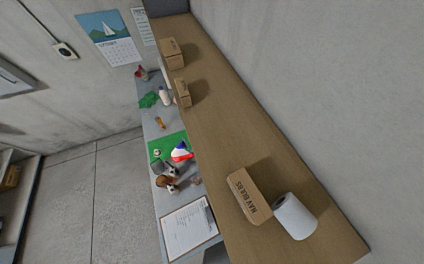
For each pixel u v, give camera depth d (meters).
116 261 1.375
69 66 1.196
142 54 1.338
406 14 0.146
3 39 0.932
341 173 0.273
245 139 0.389
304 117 0.312
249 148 0.375
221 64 0.567
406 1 0.143
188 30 0.720
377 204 0.231
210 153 0.369
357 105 0.212
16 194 1.609
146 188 1.720
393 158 0.193
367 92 0.196
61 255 1.404
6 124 1.397
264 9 0.317
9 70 1.014
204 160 0.359
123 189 1.718
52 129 1.646
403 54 0.156
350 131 0.233
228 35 0.511
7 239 1.394
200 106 0.454
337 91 0.231
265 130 0.403
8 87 1.078
